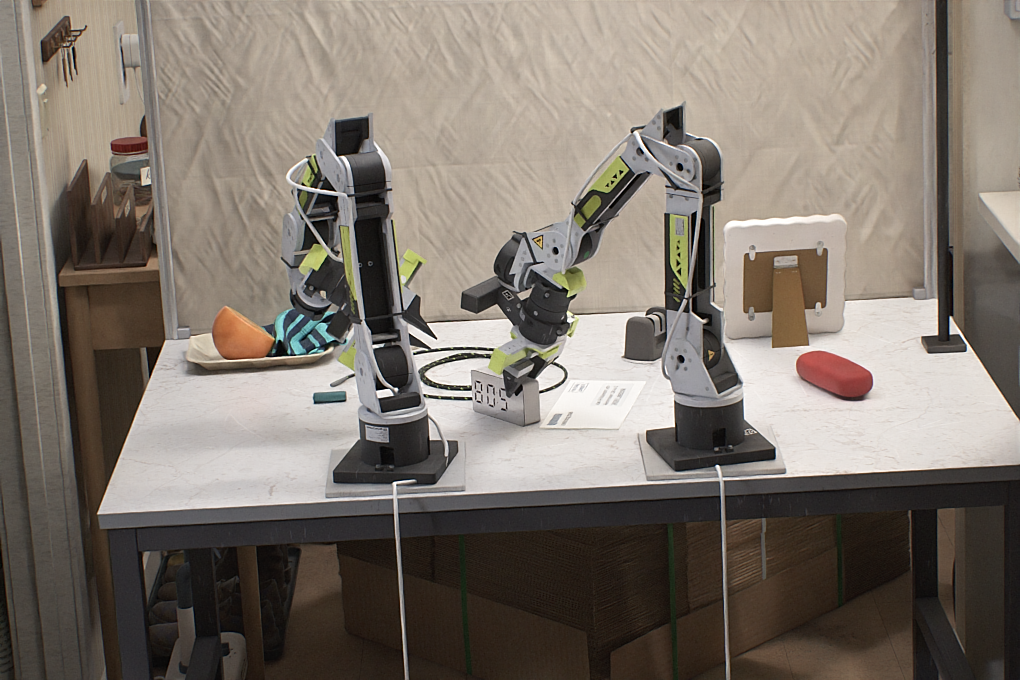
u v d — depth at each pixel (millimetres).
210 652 4386
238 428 3870
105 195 4532
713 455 3570
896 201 4333
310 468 3678
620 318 4336
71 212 4392
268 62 4249
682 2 4237
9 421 4376
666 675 4683
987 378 3921
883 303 4344
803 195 4329
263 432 3846
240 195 4308
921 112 4295
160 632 4939
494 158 4299
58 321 4380
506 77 4264
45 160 4404
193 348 4215
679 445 3618
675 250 3552
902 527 5146
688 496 3549
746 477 3550
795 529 4902
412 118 4283
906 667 4738
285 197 4309
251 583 4569
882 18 4251
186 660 4686
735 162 4310
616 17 4242
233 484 3629
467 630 4775
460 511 3559
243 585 4570
